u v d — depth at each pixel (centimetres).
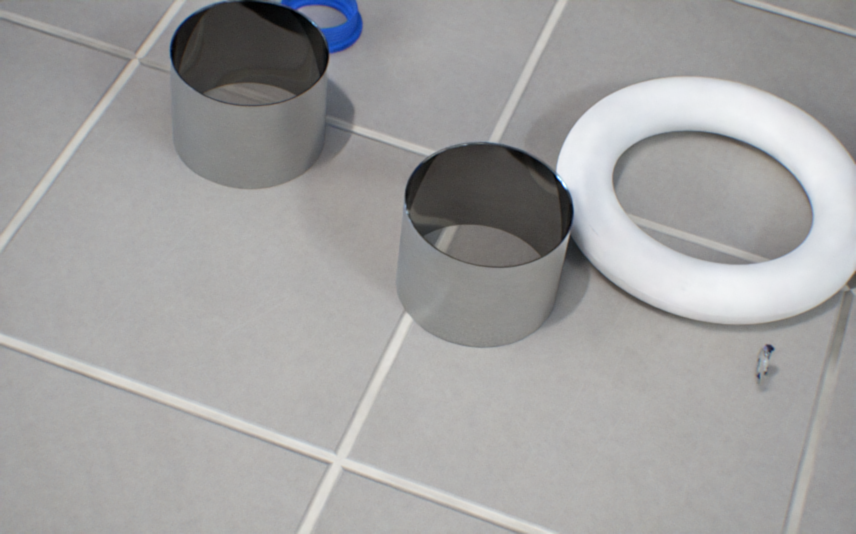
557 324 83.8
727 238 88.8
